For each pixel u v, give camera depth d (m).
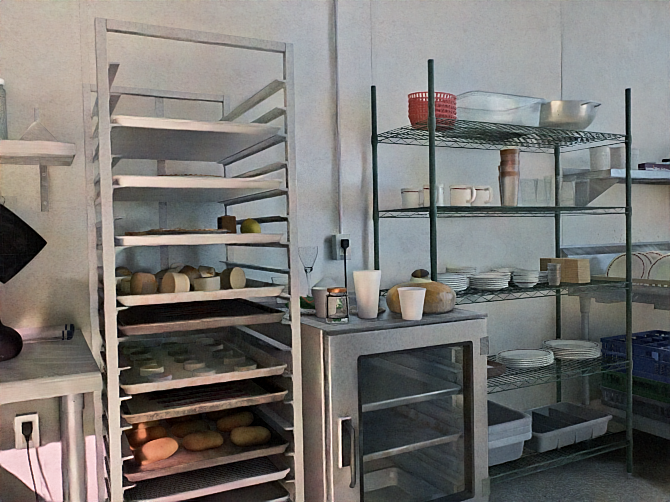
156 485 1.601
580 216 3.269
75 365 1.461
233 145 1.802
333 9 2.528
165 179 1.488
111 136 1.573
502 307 3.016
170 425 1.914
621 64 3.399
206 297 1.551
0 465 1.984
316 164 2.507
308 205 2.494
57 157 1.869
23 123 1.993
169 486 1.592
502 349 3.022
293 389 1.648
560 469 2.920
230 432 1.833
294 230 1.637
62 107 2.047
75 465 1.412
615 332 3.428
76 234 2.077
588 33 3.266
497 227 2.988
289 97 1.621
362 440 1.667
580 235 3.272
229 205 2.164
